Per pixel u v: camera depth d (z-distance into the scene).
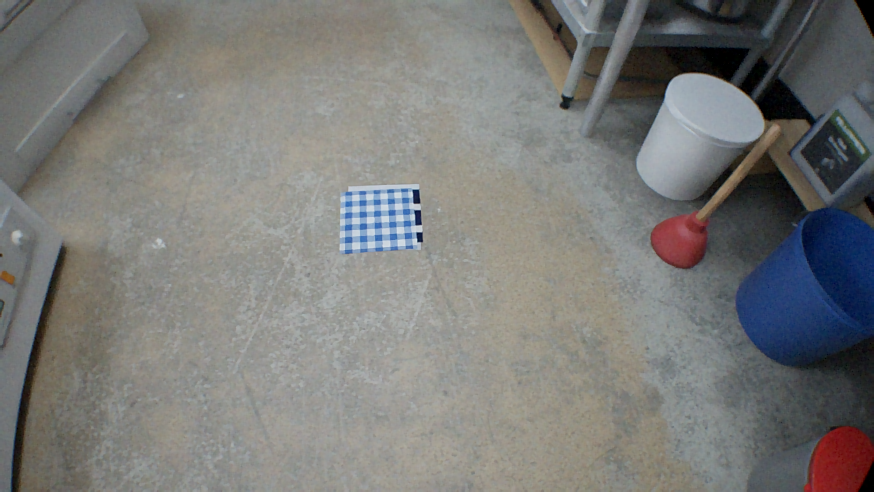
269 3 1.588
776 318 0.803
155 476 0.730
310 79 1.331
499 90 1.316
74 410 0.783
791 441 0.772
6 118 0.994
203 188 1.091
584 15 1.098
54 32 1.078
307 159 1.149
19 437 0.742
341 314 0.913
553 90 1.323
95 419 0.777
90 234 1.010
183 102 1.273
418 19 1.526
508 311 0.923
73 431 0.761
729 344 0.887
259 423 0.791
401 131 1.212
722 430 0.790
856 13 0.839
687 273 0.981
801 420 0.794
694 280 0.971
